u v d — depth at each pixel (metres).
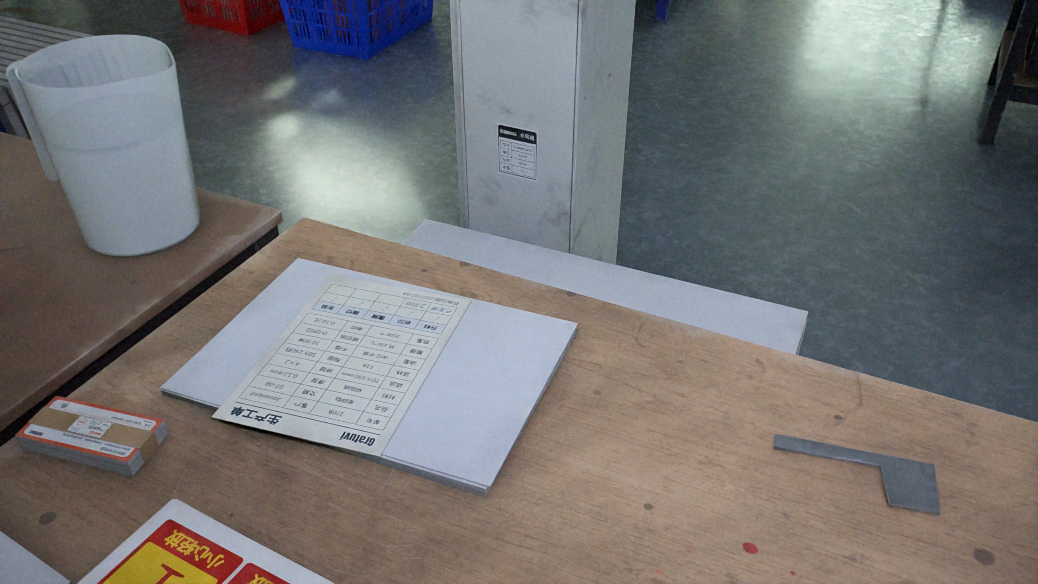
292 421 0.710
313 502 0.657
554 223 1.437
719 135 2.830
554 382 0.764
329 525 0.639
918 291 2.142
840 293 2.136
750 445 0.703
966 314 2.068
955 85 3.151
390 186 2.564
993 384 1.871
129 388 0.758
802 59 3.352
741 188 2.552
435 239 1.411
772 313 1.253
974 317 2.059
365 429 0.703
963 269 2.218
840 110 2.982
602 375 0.771
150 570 0.573
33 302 0.858
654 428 0.718
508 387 0.744
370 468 0.684
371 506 0.653
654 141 2.796
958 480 0.673
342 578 0.603
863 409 0.736
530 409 0.722
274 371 0.759
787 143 2.783
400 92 3.108
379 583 0.600
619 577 0.603
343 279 0.870
